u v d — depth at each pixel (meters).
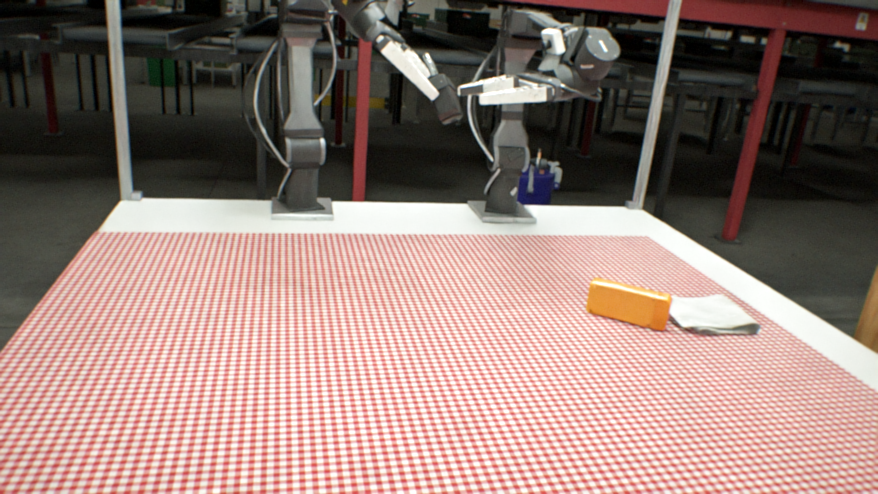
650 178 5.473
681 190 5.161
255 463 0.655
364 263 1.182
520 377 0.856
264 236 1.269
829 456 0.745
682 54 6.105
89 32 2.901
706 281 1.242
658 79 1.577
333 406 0.760
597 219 1.574
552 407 0.796
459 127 7.028
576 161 5.866
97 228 3.297
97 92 6.202
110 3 1.268
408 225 1.410
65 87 7.443
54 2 5.436
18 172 4.107
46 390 0.737
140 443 0.667
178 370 0.802
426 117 7.476
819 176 6.225
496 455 0.700
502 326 0.991
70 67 9.151
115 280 1.026
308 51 1.354
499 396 0.809
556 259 1.286
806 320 1.109
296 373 0.819
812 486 0.691
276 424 0.718
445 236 1.360
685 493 0.666
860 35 3.646
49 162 4.387
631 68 3.976
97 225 3.337
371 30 0.990
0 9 3.878
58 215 3.427
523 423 0.760
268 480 0.634
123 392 0.748
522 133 1.474
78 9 4.949
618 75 3.477
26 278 2.685
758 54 6.360
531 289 1.135
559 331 0.991
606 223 1.549
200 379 0.787
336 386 0.799
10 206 3.496
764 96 3.678
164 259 1.122
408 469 0.667
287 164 1.364
